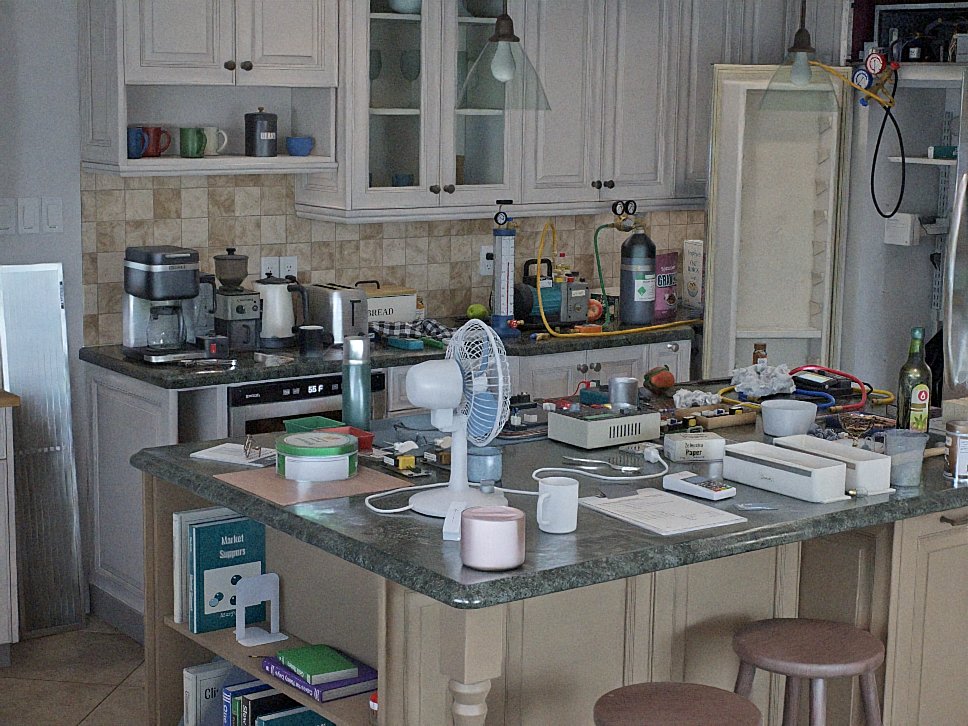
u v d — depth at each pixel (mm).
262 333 5674
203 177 5786
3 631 5117
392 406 5631
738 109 6084
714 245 6265
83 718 4817
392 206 5855
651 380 4922
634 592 3678
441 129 5932
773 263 6307
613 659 3670
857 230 6373
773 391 4910
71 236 5541
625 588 3677
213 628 4059
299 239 6046
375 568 3233
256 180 5910
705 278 6285
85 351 5575
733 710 3195
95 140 5428
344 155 5736
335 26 5680
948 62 5936
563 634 3573
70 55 5452
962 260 5921
